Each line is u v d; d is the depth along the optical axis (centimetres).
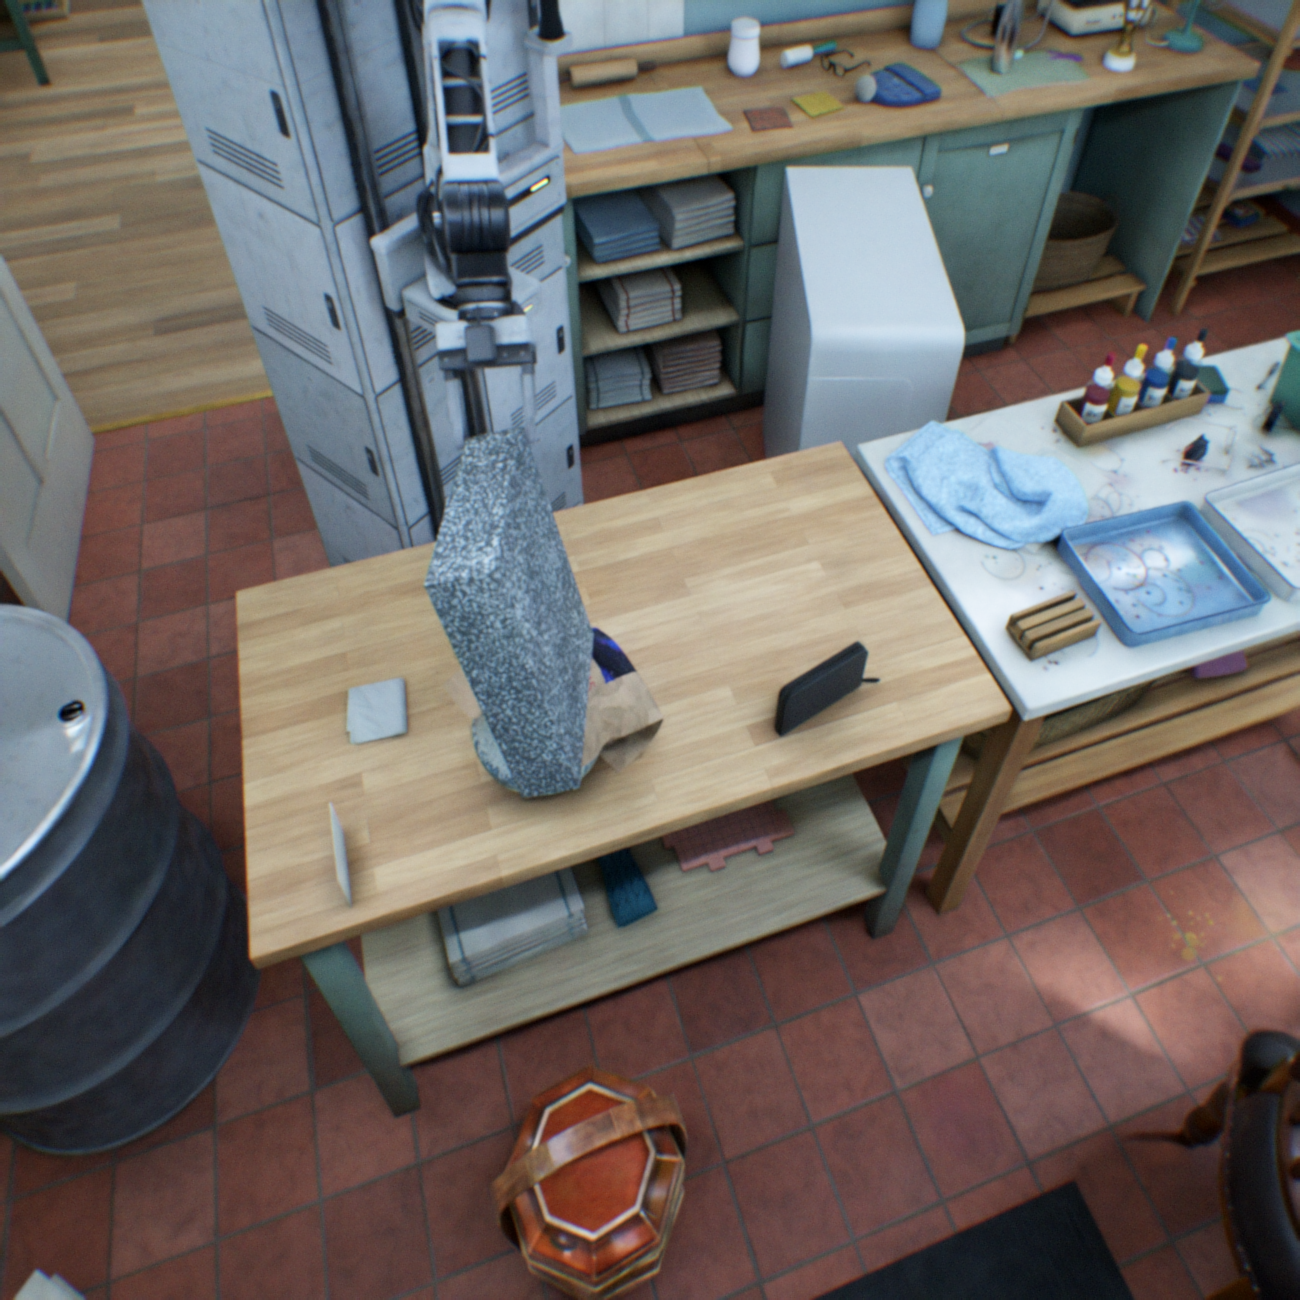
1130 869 240.7
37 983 160.1
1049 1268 188.2
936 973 224.7
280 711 165.3
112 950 168.9
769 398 322.6
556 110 173.8
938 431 213.8
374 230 157.6
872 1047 214.3
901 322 230.1
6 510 266.9
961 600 183.7
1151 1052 213.6
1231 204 408.6
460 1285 186.9
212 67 147.7
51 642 174.4
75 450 321.5
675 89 304.4
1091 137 393.4
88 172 465.0
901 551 188.8
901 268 244.8
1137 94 309.7
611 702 147.1
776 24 322.8
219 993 204.9
